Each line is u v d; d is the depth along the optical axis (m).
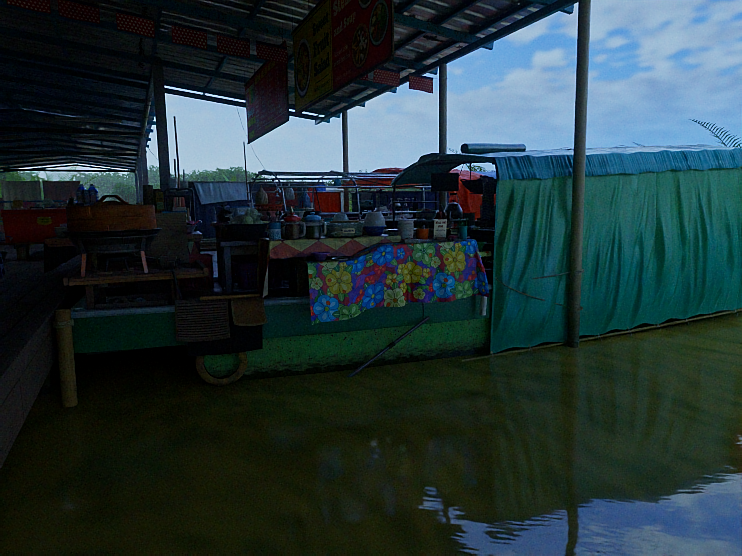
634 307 4.556
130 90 9.116
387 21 3.247
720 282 4.920
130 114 11.319
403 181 5.520
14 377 2.118
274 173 6.696
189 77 7.935
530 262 4.006
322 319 3.322
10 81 8.621
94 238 3.353
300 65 4.867
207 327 3.337
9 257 8.138
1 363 2.122
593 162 4.291
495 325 4.000
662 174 4.637
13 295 4.267
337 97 8.007
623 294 4.410
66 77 8.601
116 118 11.219
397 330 3.812
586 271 4.306
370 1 3.442
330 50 4.145
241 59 6.387
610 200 4.387
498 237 3.956
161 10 5.304
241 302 3.412
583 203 4.100
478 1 4.492
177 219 4.120
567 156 4.204
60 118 10.795
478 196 7.225
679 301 4.816
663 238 4.613
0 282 5.121
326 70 4.260
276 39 6.002
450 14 4.903
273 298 3.553
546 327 4.199
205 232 11.574
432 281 3.591
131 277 3.413
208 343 3.356
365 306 3.430
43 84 8.783
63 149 18.720
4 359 2.180
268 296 3.963
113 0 5.294
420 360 3.941
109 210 3.353
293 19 5.373
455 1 4.639
